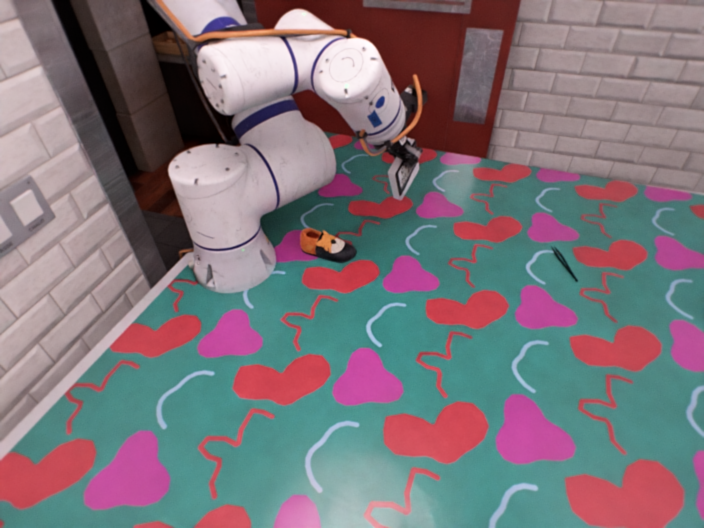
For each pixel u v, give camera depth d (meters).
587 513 0.665
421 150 0.856
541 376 0.839
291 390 0.825
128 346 0.904
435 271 1.053
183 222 2.671
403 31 1.421
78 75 0.855
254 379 0.843
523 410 0.789
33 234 0.839
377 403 0.803
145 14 2.898
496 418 0.778
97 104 2.502
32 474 0.719
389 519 0.663
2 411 0.854
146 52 2.820
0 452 0.749
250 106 0.685
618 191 1.288
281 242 1.139
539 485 0.695
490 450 0.737
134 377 0.850
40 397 0.930
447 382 0.832
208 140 3.436
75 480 0.711
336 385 0.831
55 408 0.804
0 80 0.728
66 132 0.860
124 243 1.067
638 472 0.708
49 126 0.825
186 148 3.347
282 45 0.670
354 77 0.644
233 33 0.640
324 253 1.074
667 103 1.492
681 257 1.077
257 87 0.660
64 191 0.883
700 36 1.347
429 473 0.711
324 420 0.780
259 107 0.933
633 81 1.481
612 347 0.886
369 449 0.741
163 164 3.178
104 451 0.745
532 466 0.717
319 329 0.929
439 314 0.955
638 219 1.189
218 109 0.686
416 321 0.942
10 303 0.824
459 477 0.706
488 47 1.374
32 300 0.866
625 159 1.657
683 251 1.093
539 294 0.994
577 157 1.708
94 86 2.646
